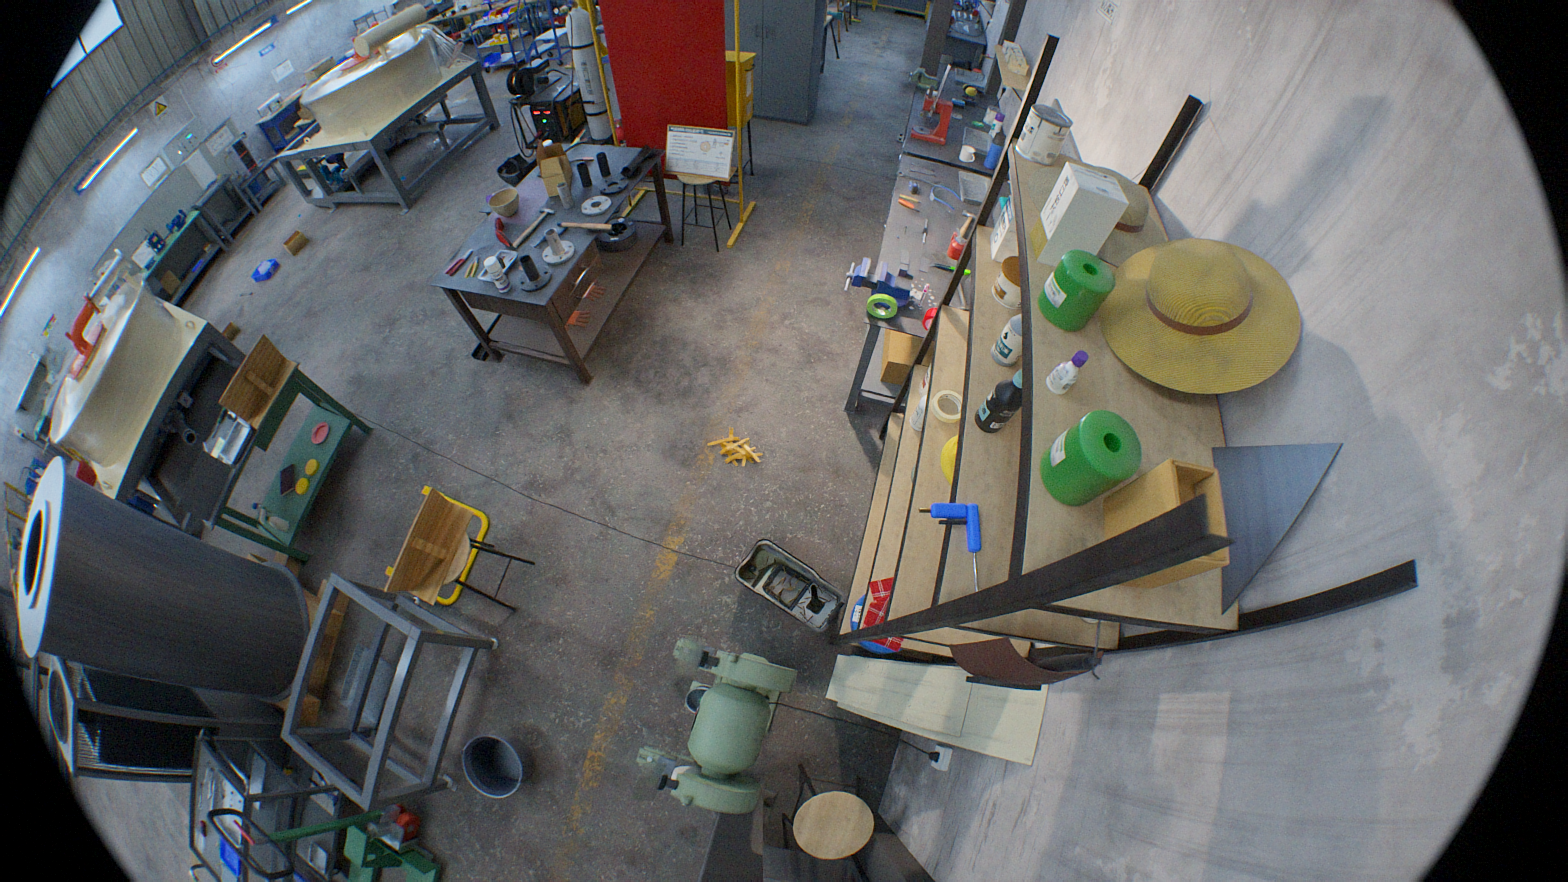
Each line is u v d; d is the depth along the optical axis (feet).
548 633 6.964
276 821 3.280
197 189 10.339
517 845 5.153
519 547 7.614
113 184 6.836
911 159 8.800
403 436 8.502
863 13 21.860
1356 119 1.030
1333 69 1.070
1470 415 0.585
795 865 4.894
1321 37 1.059
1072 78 5.508
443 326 9.870
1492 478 0.446
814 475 8.440
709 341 9.733
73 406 3.232
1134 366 2.245
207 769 2.730
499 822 5.316
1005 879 2.442
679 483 8.297
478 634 6.839
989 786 3.454
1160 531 1.027
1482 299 0.492
